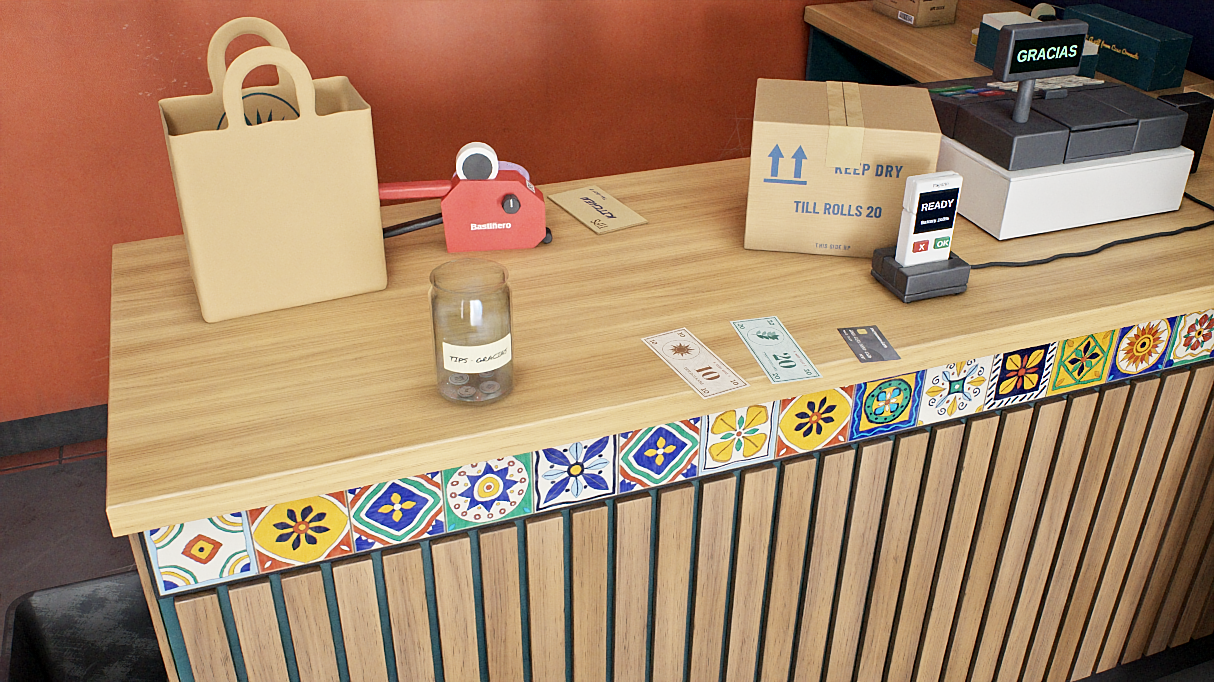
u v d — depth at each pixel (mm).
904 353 1445
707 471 1468
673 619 1579
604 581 1494
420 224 1648
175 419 1290
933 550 1709
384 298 1542
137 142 2524
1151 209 1794
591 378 1373
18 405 2726
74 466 2745
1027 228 1718
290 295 1508
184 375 1371
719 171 1941
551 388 1354
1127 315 1563
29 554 2468
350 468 1235
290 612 1337
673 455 1433
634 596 1528
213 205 1407
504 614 1461
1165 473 1828
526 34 2720
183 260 1637
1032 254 1677
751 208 1645
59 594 1838
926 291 1540
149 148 2540
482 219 1644
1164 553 1947
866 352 1429
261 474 1204
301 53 2556
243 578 1296
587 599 1500
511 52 2729
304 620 1351
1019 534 1767
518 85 2777
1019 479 1709
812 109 1623
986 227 1734
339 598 1353
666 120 2967
